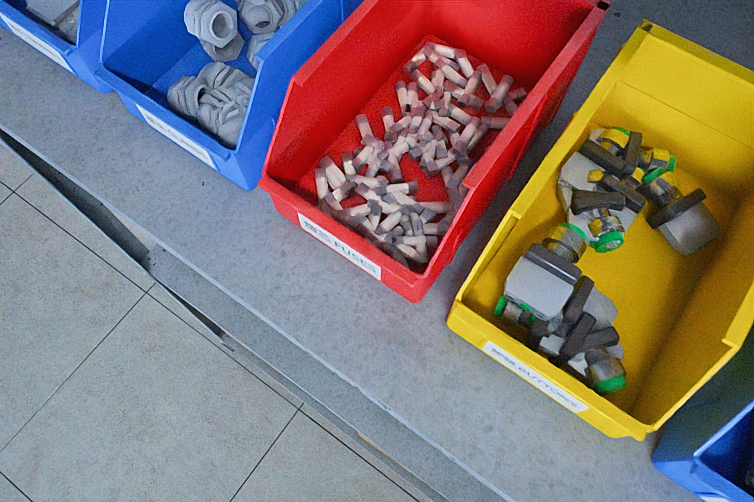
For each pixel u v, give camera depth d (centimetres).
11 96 53.6
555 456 41.5
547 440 41.9
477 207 42.6
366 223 46.9
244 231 48.3
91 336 170.4
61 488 154.7
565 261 39.9
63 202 187.3
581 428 42.2
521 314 42.7
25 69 54.7
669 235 45.7
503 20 48.9
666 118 46.6
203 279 106.6
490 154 37.1
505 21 48.9
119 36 47.3
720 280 41.4
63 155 51.1
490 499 92.3
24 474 156.1
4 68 54.8
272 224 48.5
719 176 48.0
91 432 160.1
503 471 41.1
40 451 158.3
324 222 41.7
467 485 93.1
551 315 39.5
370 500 153.3
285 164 45.7
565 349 40.6
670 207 44.8
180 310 173.4
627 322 44.8
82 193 85.5
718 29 56.3
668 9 57.3
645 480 40.9
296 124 43.4
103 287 176.2
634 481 40.8
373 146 49.8
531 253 40.2
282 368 100.3
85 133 52.0
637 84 45.7
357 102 50.8
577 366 41.1
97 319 172.4
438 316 45.4
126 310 173.4
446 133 51.5
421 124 50.7
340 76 45.2
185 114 49.9
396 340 44.7
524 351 38.1
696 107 44.1
